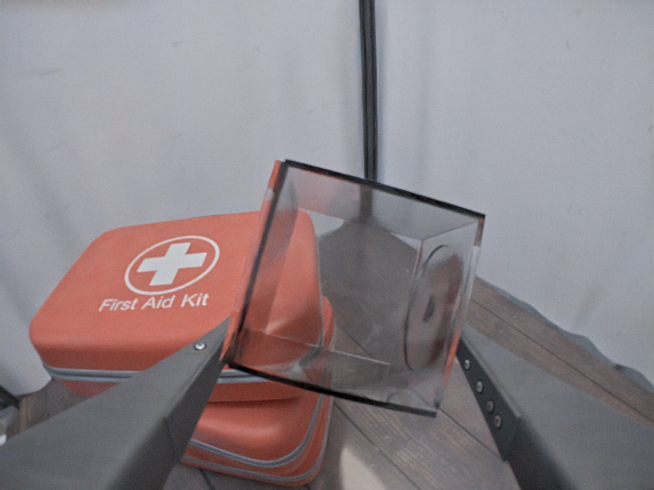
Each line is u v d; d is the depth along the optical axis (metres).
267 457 0.252
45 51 0.296
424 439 0.388
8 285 0.378
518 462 0.071
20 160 0.335
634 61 0.279
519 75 0.392
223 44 0.430
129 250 0.316
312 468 0.324
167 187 0.483
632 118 0.301
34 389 0.442
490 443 0.370
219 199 0.534
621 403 0.374
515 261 0.530
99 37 0.329
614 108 0.315
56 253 0.414
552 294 0.491
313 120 0.583
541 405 0.075
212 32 0.409
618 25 0.278
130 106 0.396
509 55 0.390
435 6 0.430
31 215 0.370
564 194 0.418
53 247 0.408
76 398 0.441
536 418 0.071
